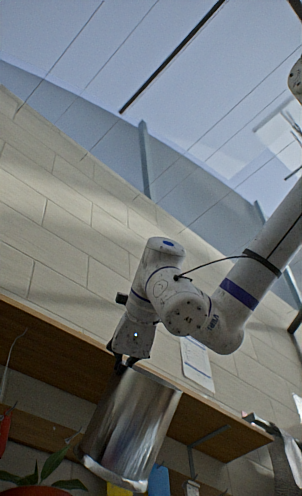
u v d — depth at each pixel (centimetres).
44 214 199.5
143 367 145.2
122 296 118.7
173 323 91.8
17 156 212.2
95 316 182.3
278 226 103.2
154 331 113.0
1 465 120.7
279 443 210.7
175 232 293.5
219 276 302.5
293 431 246.5
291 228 99.9
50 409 140.9
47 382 144.7
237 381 234.8
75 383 146.2
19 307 122.4
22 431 127.9
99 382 146.7
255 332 289.3
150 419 113.1
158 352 199.1
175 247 106.3
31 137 232.3
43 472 108.9
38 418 133.8
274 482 194.0
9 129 221.7
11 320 125.0
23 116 239.6
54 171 228.2
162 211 298.9
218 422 166.9
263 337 293.7
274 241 102.5
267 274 102.2
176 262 104.2
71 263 192.0
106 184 262.2
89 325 176.4
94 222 226.3
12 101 240.8
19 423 128.6
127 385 115.0
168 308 91.2
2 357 135.0
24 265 170.5
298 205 102.9
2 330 127.4
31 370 140.1
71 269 189.5
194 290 94.8
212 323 99.5
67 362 138.9
